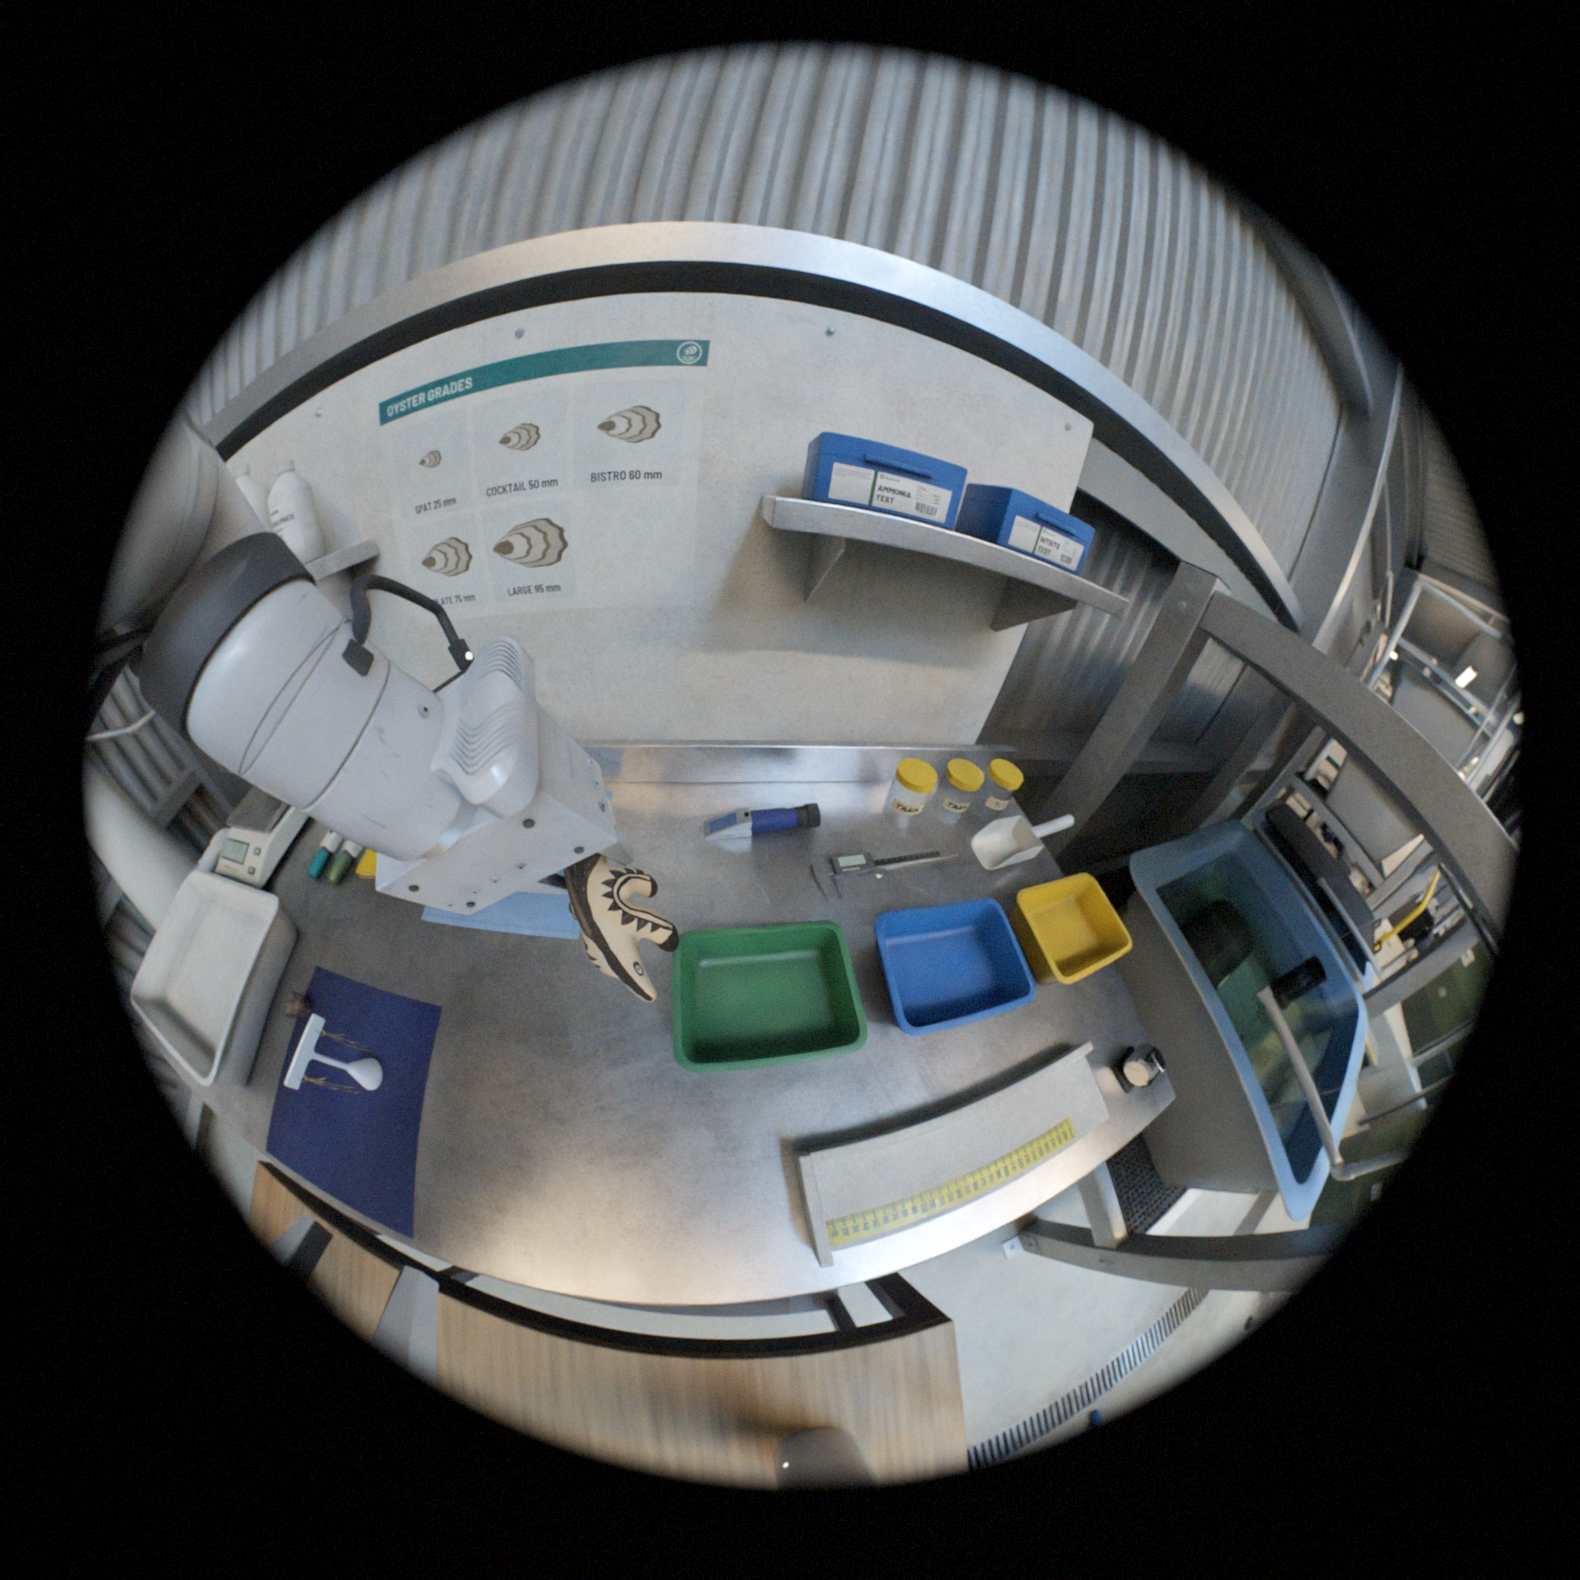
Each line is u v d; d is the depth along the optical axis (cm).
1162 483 52.1
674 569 47.3
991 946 42.3
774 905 46.1
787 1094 28.8
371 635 38.2
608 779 57.5
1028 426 36.9
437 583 38.0
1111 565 70.9
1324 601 55.6
